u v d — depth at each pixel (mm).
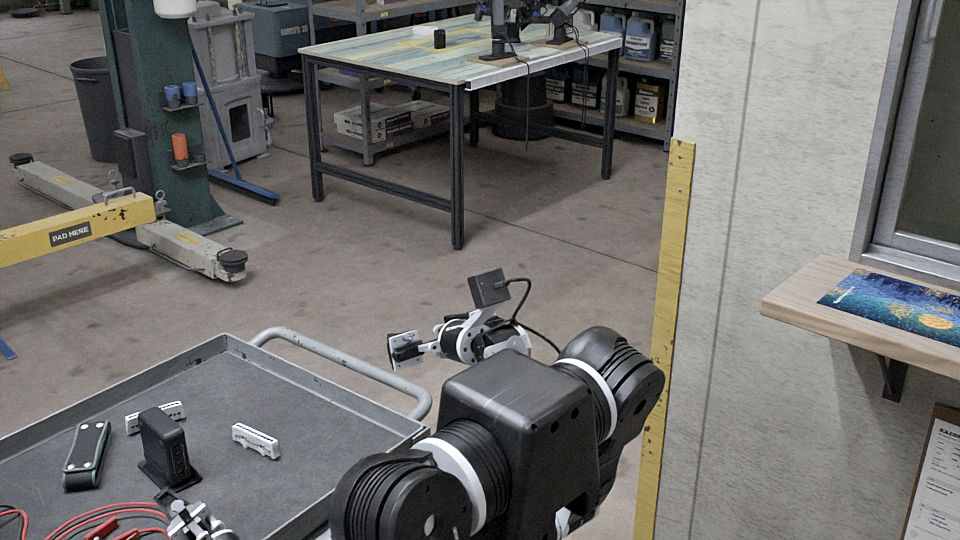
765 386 1797
